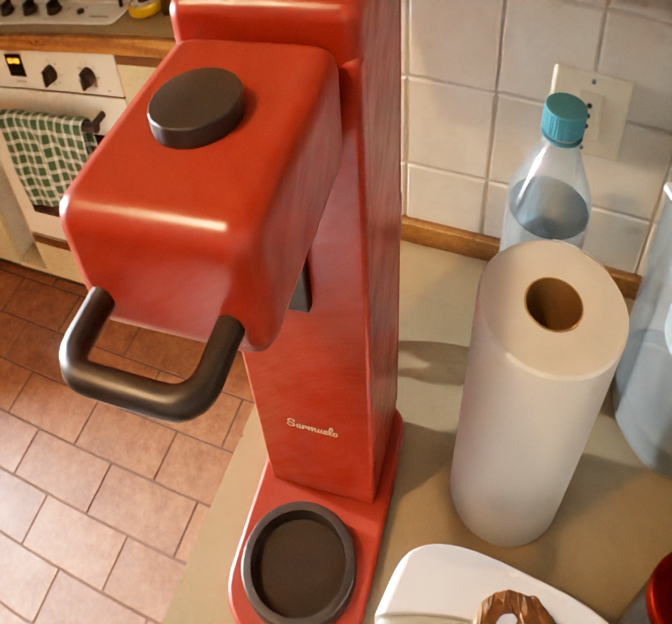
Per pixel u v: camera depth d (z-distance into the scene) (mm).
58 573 1493
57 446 1719
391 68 349
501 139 644
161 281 221
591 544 538
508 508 496
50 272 1987
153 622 1412
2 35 1313
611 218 651
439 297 726
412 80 639
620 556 527
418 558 461
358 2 264
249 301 216
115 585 1468
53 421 1771
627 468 578
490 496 497
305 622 484
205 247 203
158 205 208
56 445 1721
